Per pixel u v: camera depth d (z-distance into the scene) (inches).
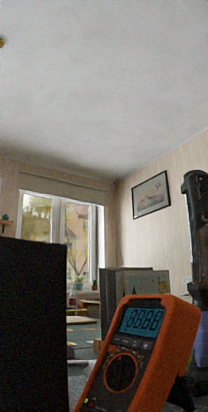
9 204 115.98
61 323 9.25
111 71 73.02
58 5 47.67
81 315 107.62
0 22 50.28
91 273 135.71
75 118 97.27
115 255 139.92
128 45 62.17
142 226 126.09
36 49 62.55
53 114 94.25
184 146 109.70
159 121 98.38
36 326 8.73
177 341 7.11
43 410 7.04
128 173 144.75
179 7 46.36
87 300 108.64
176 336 7.15
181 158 110.37
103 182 152.28
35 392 7.36
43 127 102.28
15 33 55.34
